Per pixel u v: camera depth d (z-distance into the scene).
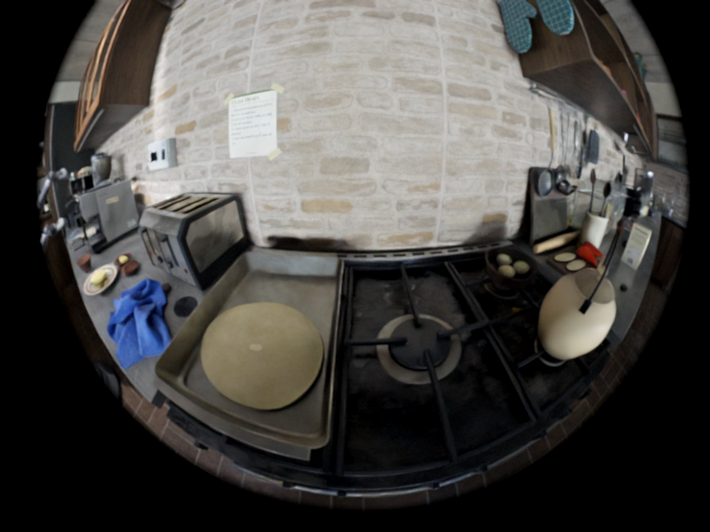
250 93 0.462
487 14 0.389
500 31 0.405
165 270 0.313
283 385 0.148
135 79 0.296
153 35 0.281
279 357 0.195
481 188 0.544
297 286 0.402
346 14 0.411
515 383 0.116
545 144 0.505
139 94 0.352
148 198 0.543
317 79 0.468
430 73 0.461
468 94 0.471
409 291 0.394
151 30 0.251
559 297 0.163
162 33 0.331
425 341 0.266
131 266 0.255
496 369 0.173
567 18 0.127
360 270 0.515
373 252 0.592
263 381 0.144
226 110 0.474
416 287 0.457
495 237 0.587
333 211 0.554
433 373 0.185
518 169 0.523
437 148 0.512
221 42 0.409
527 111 0.477
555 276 0.315
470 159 0.520
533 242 0.481
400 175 0.534
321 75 0.466
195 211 0.343
